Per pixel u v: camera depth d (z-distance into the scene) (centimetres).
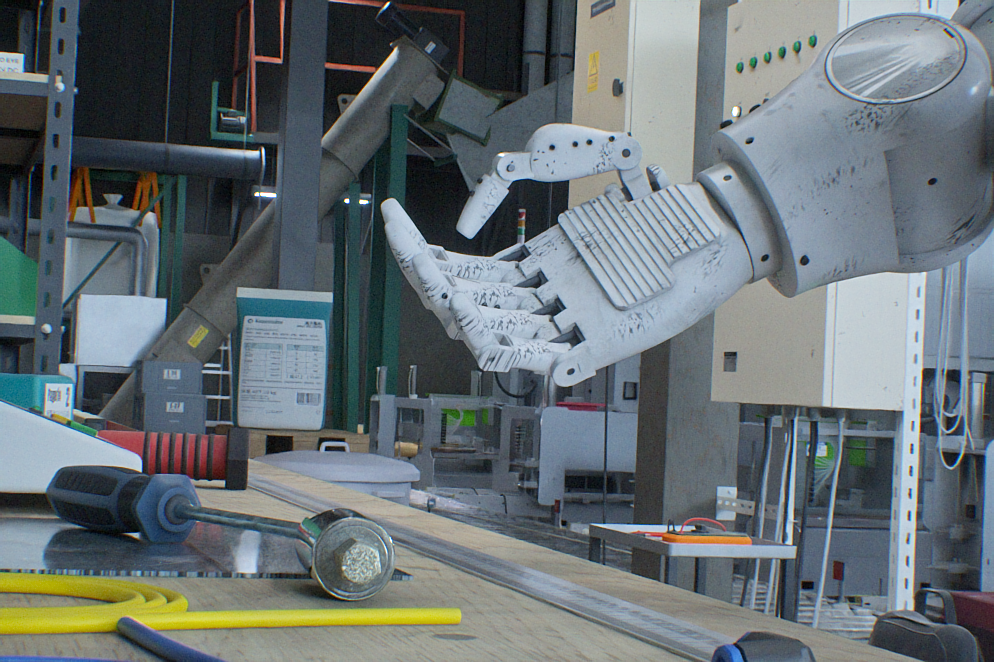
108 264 1844.1
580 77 537.3
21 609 52.5
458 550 81.9
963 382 429.6
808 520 779.3
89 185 1841.8
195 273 1990.9
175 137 1990.9
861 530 849.9
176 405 1446.0
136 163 1765.9
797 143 79.2
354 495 119.9
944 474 650.1
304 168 995.2
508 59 2095.2
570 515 1068.7
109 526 80.3
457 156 1737.3
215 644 50.7
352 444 862.7
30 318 294.3
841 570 598.3
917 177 80.2
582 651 52.7
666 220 81.5
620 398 1169.0
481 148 1764.9
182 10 1994.9
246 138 1859.5
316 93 997.6
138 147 1765.5
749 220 80.1
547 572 75.1
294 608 59.5
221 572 67.5
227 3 2008.7
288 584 66.3
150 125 1983.6
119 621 51.6
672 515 514.3
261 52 2017.3
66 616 51.4
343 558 60.2
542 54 2070.0
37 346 294.2
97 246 1841.7
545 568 76.8
